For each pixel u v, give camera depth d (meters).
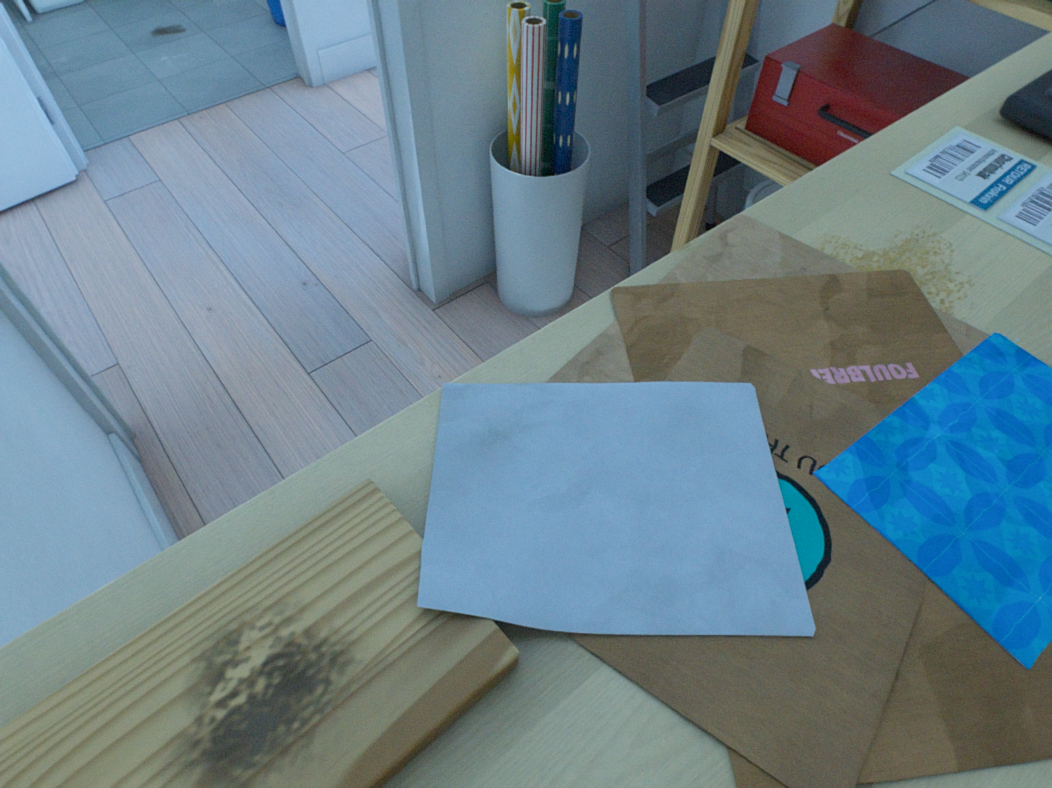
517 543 0.334
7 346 0.941
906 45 1.339
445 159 1.448
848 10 1.340
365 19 2.405
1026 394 0.395
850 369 0.408
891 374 0.405
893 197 0.524
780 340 0.423
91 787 0.255
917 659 0.300
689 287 0.452
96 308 1.719
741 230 0.492
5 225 1.940
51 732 0.267
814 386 0.397
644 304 0.442
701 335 0.424
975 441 0.373
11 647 0.306
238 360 1.606
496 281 1.779
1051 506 0.349
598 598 0.317
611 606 0.315
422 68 1.256
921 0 1.276
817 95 1.174
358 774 0.259
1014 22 1.174
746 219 0.500
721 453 0.367
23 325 1.082
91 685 0.279
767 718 0.284
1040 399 0.393
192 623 0.296
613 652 0.304
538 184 1.372
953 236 0.494
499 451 0.371
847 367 0.409
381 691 0.278
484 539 0.332
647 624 0.309
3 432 0.698
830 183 0.535
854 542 0.335
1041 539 0.337
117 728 0.268
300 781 0.257
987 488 0.354
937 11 1.263
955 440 0.373
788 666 0.297
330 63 2.414
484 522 0.340
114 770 0.259
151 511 1.216
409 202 1.529
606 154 1.791
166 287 1.768
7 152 1.880
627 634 0.308
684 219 1.484
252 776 0.258
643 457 0.366
